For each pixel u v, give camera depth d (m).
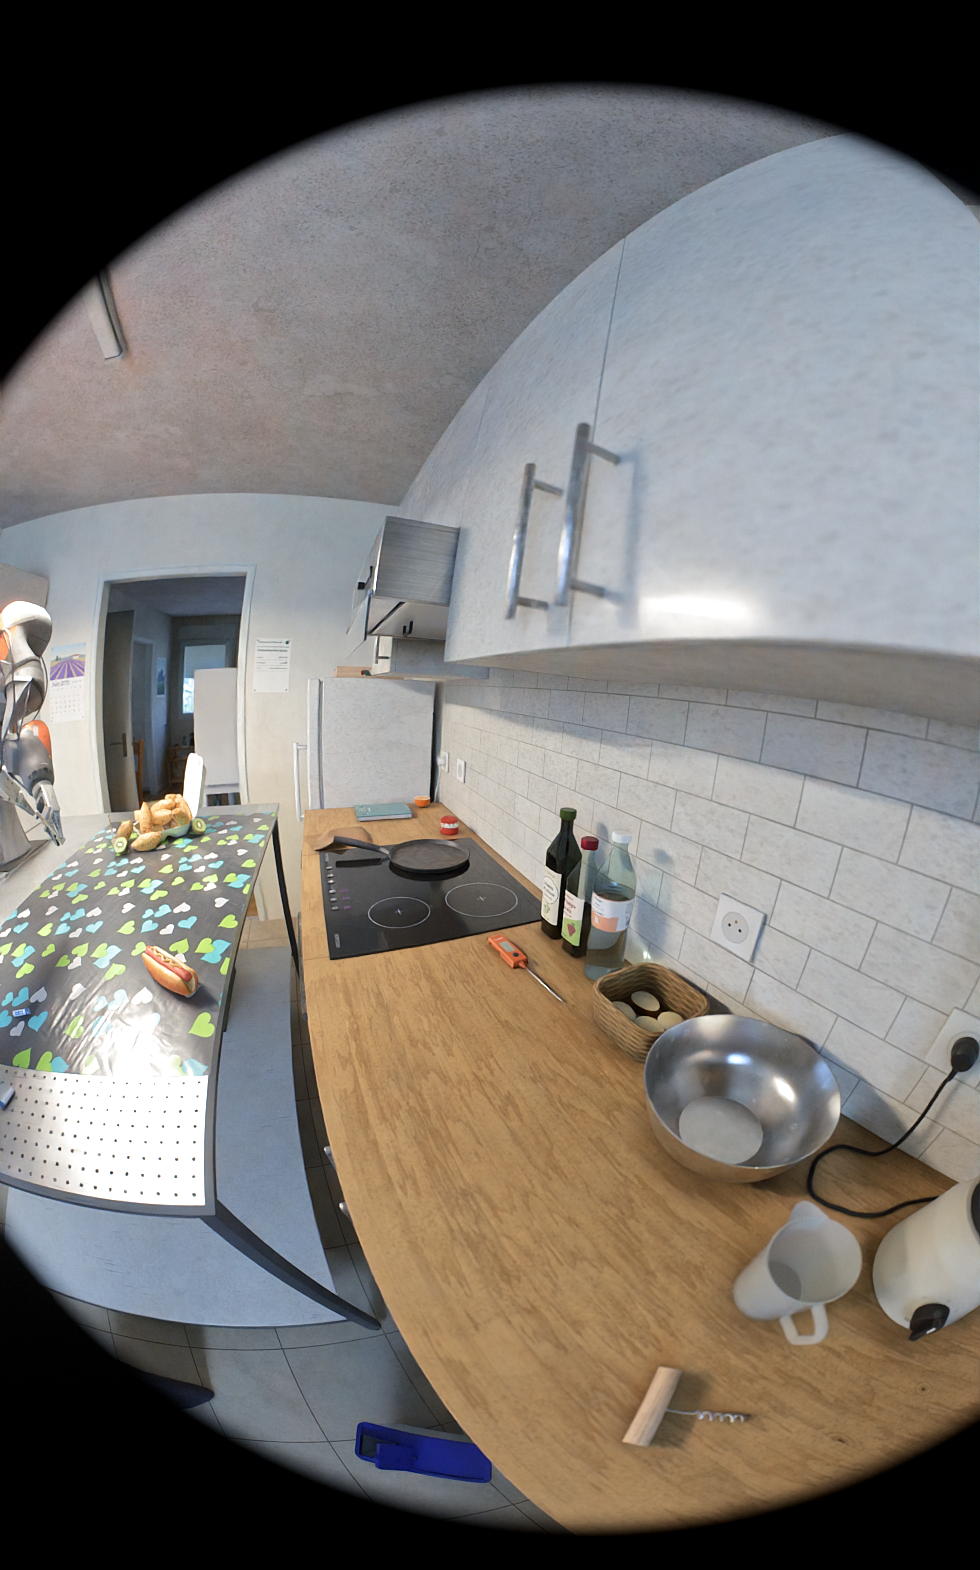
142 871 0.734
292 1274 0.263
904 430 0.115
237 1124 0.722
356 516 1.804
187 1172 0.203
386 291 0.437
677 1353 0.157
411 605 0.679
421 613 0.758
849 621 0.167
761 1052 0.513
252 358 0.508
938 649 0.135
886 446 0.126
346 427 1.066
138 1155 0.179
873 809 0.439
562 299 0.327
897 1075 0.389
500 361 0.496
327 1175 0.833
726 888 0.631
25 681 0.367
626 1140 0.427
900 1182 0.308
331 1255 0.578
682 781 0.694
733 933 0.610
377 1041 0.527
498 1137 0.412
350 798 1.631
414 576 0.601
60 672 0.971
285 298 0.330
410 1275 0.216
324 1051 0.478
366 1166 0.328
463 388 0.944
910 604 0.141
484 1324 0.181
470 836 1.459
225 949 0.591
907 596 0.141
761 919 0.569
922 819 0.388
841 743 0.468
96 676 1.156
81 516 0.743
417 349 0.708
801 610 0.187
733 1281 0.232
